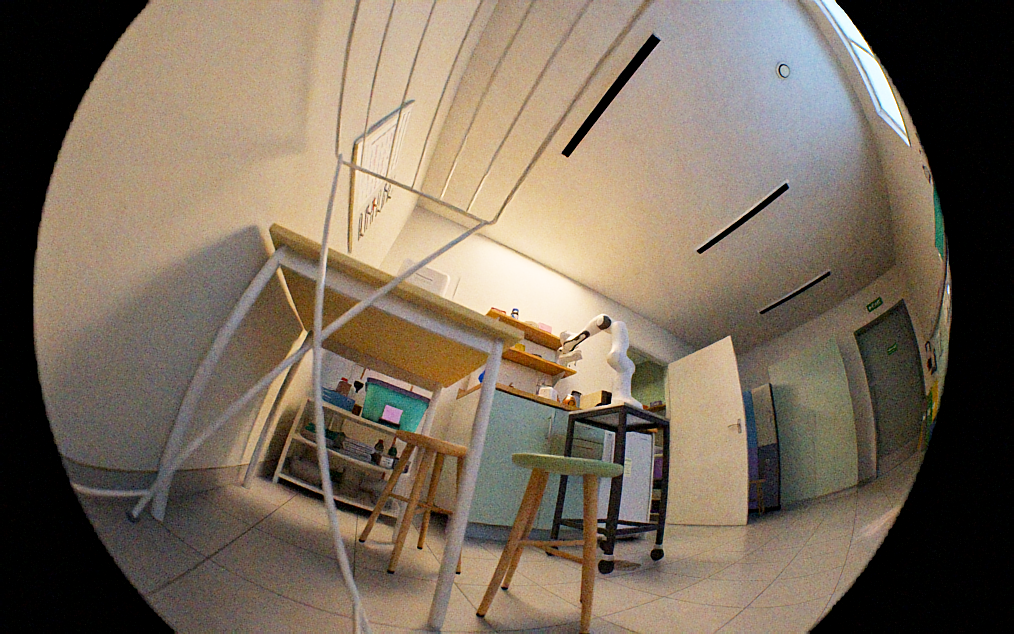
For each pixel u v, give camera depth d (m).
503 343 0.733
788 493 1.730
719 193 1.881
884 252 1.236
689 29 0.989
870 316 1.596
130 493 0.119
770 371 2.739
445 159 2.296
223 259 0.441
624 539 1.504
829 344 1.976
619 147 1.871
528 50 1.432
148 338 0.263
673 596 0.476
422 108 1.292
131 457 0.192
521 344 2.353
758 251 2.172
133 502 0.152
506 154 2.156
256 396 0.787
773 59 0.841
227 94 0.250
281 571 0.328
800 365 2.320
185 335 0.372
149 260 0.236
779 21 0.567
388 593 0.429
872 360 1.478
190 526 0.258
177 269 0.311
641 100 1.523
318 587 0.339
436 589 0.390
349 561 0.532
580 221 2.557
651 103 1.516
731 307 2.935
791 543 0.573
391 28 0.557
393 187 1.533
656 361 3.313
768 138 1.327
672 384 3.125
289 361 0.403
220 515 0.394
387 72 0.722
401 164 1.508
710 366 2.663
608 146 1.891
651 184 2.044
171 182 0.231
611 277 3.074
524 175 0.613
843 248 1.613
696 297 2.974
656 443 3.560
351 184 0.977
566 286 3.141
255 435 0.829
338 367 1.813
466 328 0.709
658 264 2.735
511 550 0.523
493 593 0.451
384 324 0.825
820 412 1.814
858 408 1.456
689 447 2.481
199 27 0.111
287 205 0.617
